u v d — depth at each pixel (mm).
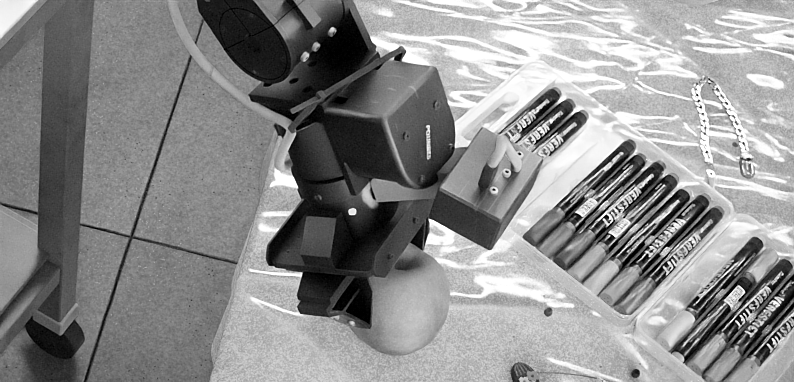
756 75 1499
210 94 2355
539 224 1345
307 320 1275
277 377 1242
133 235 2201
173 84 2354
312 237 1175
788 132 1466
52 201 1824
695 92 1471
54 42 1628
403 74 1113
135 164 2265
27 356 2071
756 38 1526
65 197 1808
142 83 2346
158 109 2325
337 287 1174
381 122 1081
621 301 1317
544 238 1346
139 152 2278
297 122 1118
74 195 1830
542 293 1325
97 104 2312
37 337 2063
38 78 2321
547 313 1309
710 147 1441
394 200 1167
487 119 1417
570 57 1473
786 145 1457
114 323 2119
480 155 1130
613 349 1305
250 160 2301
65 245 1883
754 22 1538
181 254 2195
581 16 1504
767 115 1474
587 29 1496
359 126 1095
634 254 1349
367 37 1144
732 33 1524
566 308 1320
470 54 1456
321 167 1156
